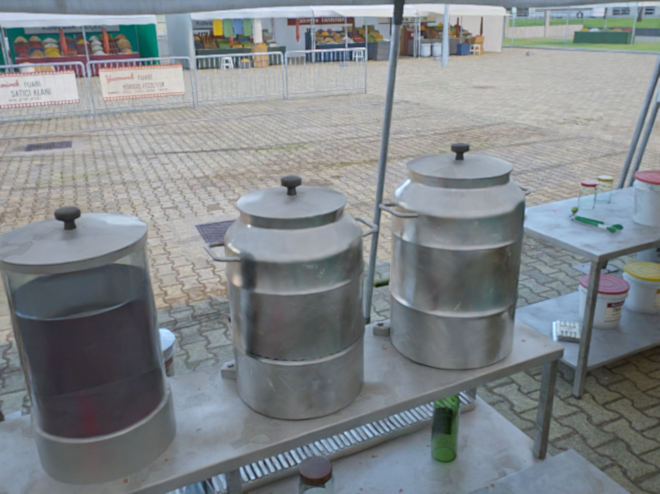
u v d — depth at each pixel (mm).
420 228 1223
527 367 1351
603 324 3291
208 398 1232
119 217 1043
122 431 1000
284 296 1057
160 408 1058
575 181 6874
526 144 8848
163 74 12843
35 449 1096
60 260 872
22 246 914
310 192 1142
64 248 901
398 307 1343
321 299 1074
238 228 1104
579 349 2929
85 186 7168
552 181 6888
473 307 1249
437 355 1301
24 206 6439
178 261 4862
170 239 5362
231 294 1138
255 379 1151
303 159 8263
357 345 1169
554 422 2847
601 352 3082
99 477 1007
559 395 3047
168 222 5809
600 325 3299
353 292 1123
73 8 2213
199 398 1232
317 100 14093
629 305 3498
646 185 2966
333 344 1118
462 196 1192
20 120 12242
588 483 1310
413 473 1463
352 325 1143
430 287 1253
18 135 10578
